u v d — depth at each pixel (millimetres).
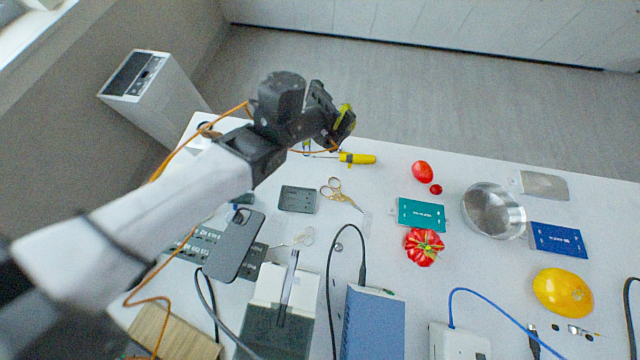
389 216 522
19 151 839
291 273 389
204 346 405
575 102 1713
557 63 1870
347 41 2038
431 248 454
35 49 815
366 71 1868
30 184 889
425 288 456
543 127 1611
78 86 995
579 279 410
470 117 1654
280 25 1998
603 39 1586
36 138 883
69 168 1017
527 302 444
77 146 1035
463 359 355
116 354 178
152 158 1489
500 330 424
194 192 197
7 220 838
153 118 1088
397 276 467
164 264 258
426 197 541
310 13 1844
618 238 496
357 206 526
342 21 1855
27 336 105
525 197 539
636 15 1420
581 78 1825
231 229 464
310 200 537
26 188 879
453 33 1766
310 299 371
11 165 824
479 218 506
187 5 1557
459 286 457
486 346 362
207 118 650
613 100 1721
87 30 990
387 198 541
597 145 1543
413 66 1892
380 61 1920
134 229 160
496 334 421
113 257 146
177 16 1487
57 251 136
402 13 1704
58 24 867
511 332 422
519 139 1567
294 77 281
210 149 240
